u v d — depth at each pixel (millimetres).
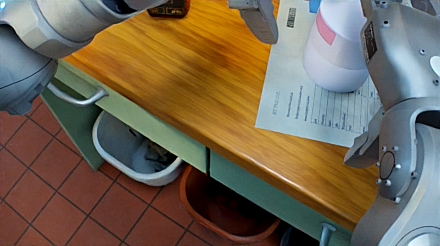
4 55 240
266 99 433
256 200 550
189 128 422
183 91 436
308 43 426
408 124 201
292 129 416
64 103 957
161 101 430
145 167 1319
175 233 1219
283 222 1242
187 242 1206
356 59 380
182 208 1259
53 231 1205
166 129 529
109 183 1292
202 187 1174
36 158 1326
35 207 1241
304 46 470
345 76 408
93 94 548
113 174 1307
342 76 409
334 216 386
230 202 1221
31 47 244
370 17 254
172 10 469
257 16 307
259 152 403
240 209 1232
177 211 1253
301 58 461
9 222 1210
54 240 1191
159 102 429
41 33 223
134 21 485
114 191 1279
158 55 460
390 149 205
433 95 211
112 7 239
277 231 1228
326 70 413
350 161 317
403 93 218
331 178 391
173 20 486
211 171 561
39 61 260
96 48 464
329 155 403
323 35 384
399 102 221
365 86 445
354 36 362
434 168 177
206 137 415
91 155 1226
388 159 204
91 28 233
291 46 469
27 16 219
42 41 227
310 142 410
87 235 1205
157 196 1276
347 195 382
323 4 381
